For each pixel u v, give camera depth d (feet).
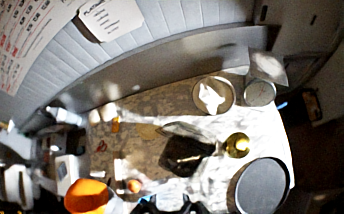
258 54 1.330
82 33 1.187
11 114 2.172
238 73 2.060
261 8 0.970
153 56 1.711
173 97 2.289
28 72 1.304
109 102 2.734
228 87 1.873
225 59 1.906
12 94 1.470
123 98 2.650
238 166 1.564
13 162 2.618
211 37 1.461
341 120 1.669
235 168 1.569
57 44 1.164
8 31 0.455
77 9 0.836
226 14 1.211
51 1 0.576
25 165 3.035
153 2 1.046
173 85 2.378
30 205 2.592
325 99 1.957
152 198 0.684
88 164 2.358
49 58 1.304
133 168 2.042
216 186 1.561
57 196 4.683
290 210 1.427
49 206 4.778
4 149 2.280
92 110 2.863
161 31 1.462
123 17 1.125
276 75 1.158
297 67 2.303
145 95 2.494
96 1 0.833
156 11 1.167
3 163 2.056
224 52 1.745
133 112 2.440
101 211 0.662
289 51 1.673
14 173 2.538
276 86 3.448
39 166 3.059
